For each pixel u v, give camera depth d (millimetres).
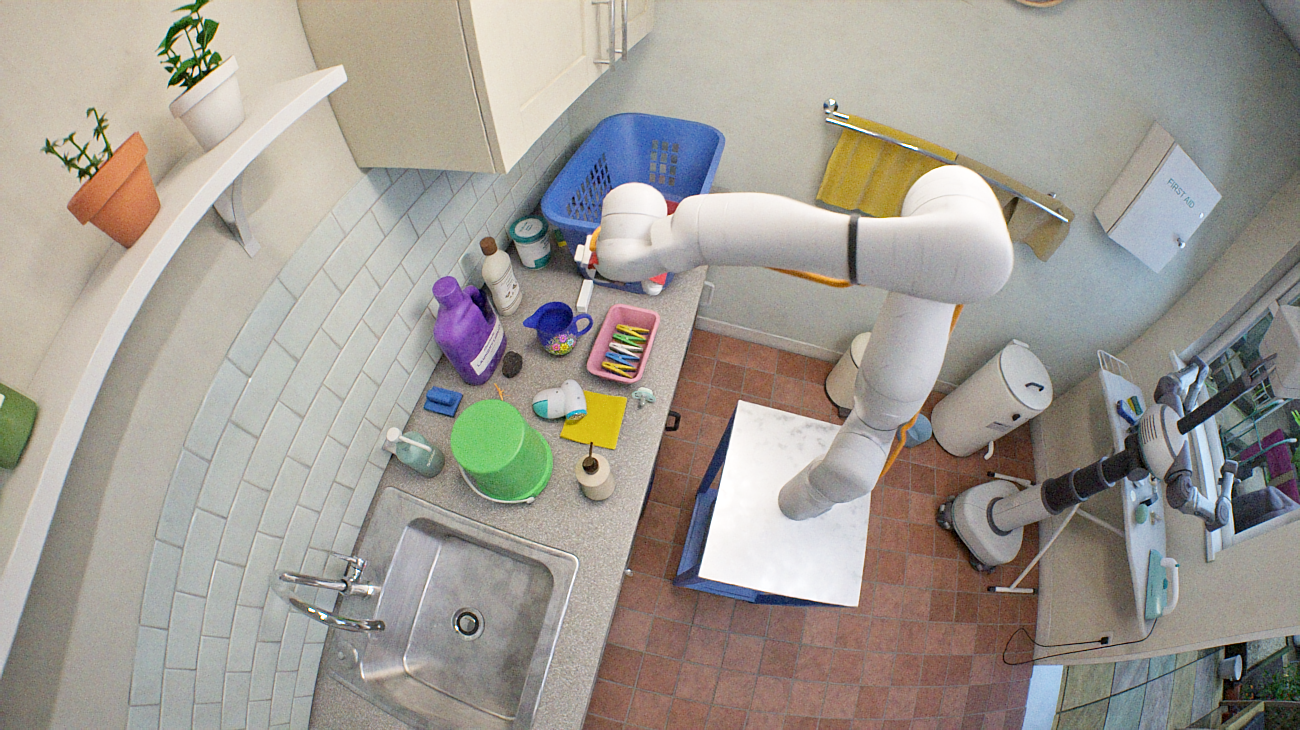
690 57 1055
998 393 1526
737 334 2187
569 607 769
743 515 862
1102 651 1009
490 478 719
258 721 370
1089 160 852
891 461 598
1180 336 1010
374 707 597
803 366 2168
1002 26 668
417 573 859
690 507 1780
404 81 423
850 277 328
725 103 1167
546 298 1133
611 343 1046
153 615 213
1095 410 1565
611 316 1052
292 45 319
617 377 962
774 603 1241
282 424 536
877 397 451
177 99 156
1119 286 1162
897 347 408
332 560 687
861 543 842
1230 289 678
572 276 1177
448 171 825
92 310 118
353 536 758
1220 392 517
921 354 399
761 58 1010
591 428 955
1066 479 1159
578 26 591
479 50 386
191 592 306
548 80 579
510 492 802
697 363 2130
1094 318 1355
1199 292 878
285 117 245
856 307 1809
